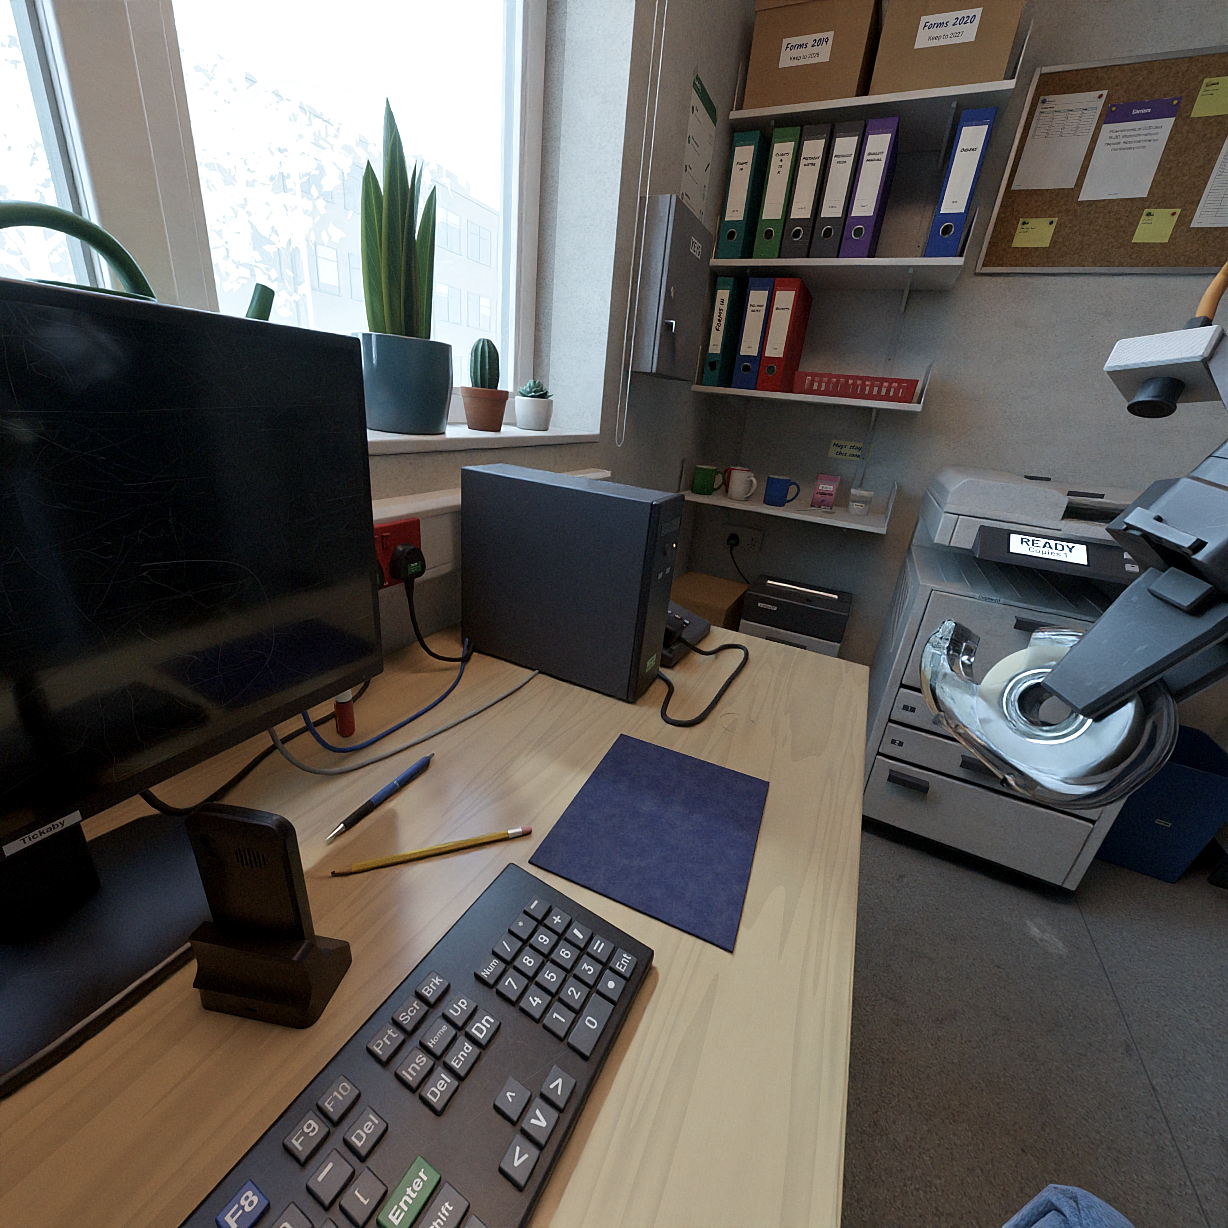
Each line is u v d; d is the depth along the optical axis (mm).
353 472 476
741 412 1958
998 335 1637
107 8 525
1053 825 1350
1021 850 1402
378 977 383
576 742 665
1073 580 1499
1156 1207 877
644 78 1095
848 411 1871
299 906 332
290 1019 346
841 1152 317
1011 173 1514
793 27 1408
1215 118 1329
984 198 1562
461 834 512
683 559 2225
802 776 644
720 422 2070
